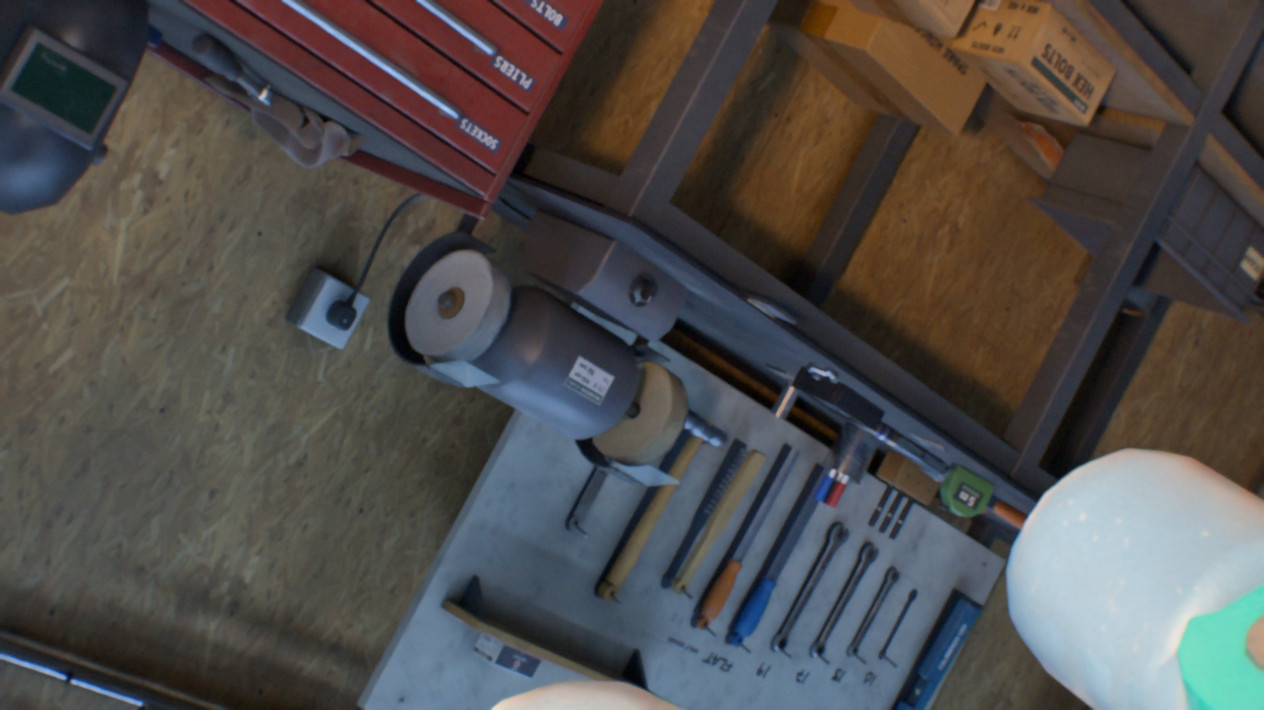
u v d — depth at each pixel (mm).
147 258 2832
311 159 2581
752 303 2658
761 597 3518
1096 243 3694
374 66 2372
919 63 3179
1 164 2272
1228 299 3539
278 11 2271
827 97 3605
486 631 3046
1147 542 130
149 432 2914
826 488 3478
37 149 2273
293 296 3005
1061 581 133
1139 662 127
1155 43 3131
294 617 3176
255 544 3089
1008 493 3268
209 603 3066
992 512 3761
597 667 3301
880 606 3772
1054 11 3033
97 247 2779
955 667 4352
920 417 3024
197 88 2807
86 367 2820
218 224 2889
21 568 2845
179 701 3032
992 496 3417
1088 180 3504
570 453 3172
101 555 2921
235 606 3098
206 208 2870
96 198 2757
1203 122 3264
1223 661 121
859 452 3462
